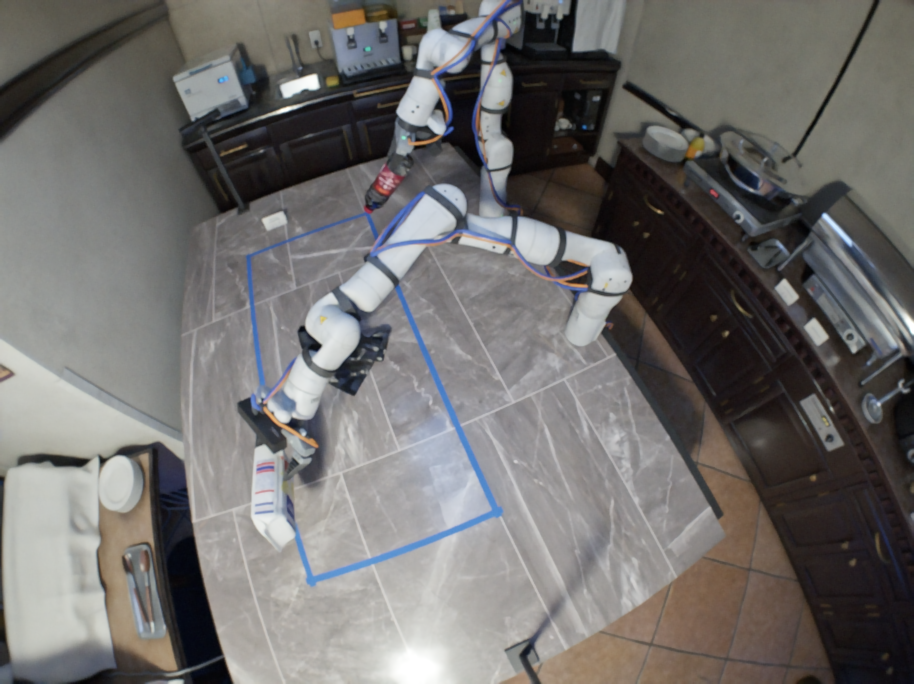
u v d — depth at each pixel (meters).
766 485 1.281
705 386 1.594
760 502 1.364
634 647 1.088
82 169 0.705
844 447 0.866
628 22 1.733
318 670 0.577
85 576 0.574
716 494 1.414
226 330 1.058
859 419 0.781
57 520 0.588
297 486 0.811
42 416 0.596
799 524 1.089
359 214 1.332
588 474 0.825
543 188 2.591
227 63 1.325
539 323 1.059
